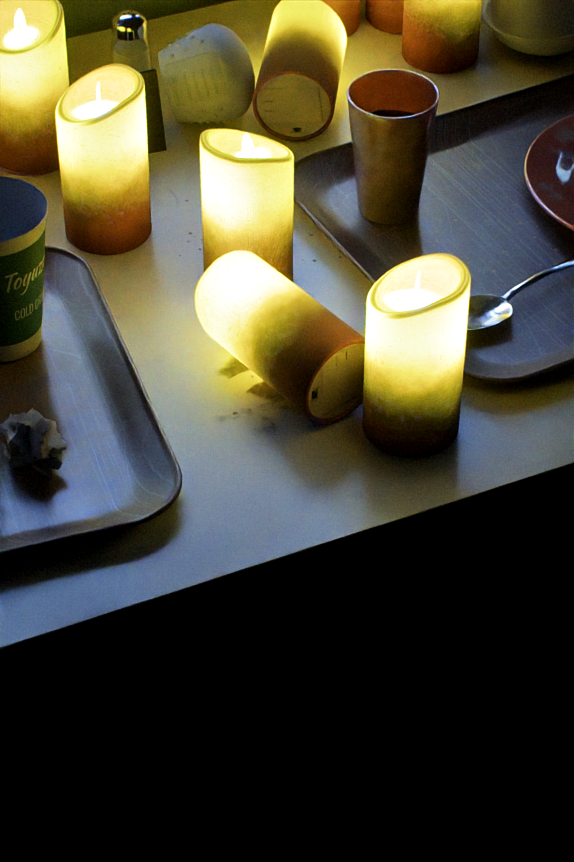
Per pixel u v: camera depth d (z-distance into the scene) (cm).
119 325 168.4
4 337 162.2
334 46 190.1
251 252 164.8
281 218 165.3
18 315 161.1
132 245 175.8
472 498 153.5
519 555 216.9
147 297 171.3
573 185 181.9
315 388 155.9
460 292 147.7
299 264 174.8
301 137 188.7
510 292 169.4
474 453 156.9
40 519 150.8
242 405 161.0
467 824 223.0
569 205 178.4
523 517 213.2
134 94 167.4
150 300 171.0
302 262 175.0
